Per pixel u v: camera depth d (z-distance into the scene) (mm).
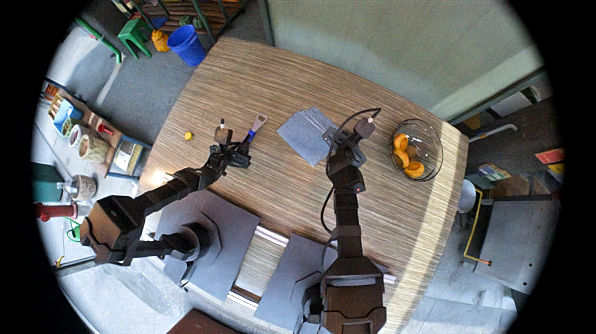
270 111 703
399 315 558
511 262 773
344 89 716
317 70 732
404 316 556
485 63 417
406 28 501
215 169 524
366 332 198
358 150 529
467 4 295
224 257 581
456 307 1213
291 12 651
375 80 868
